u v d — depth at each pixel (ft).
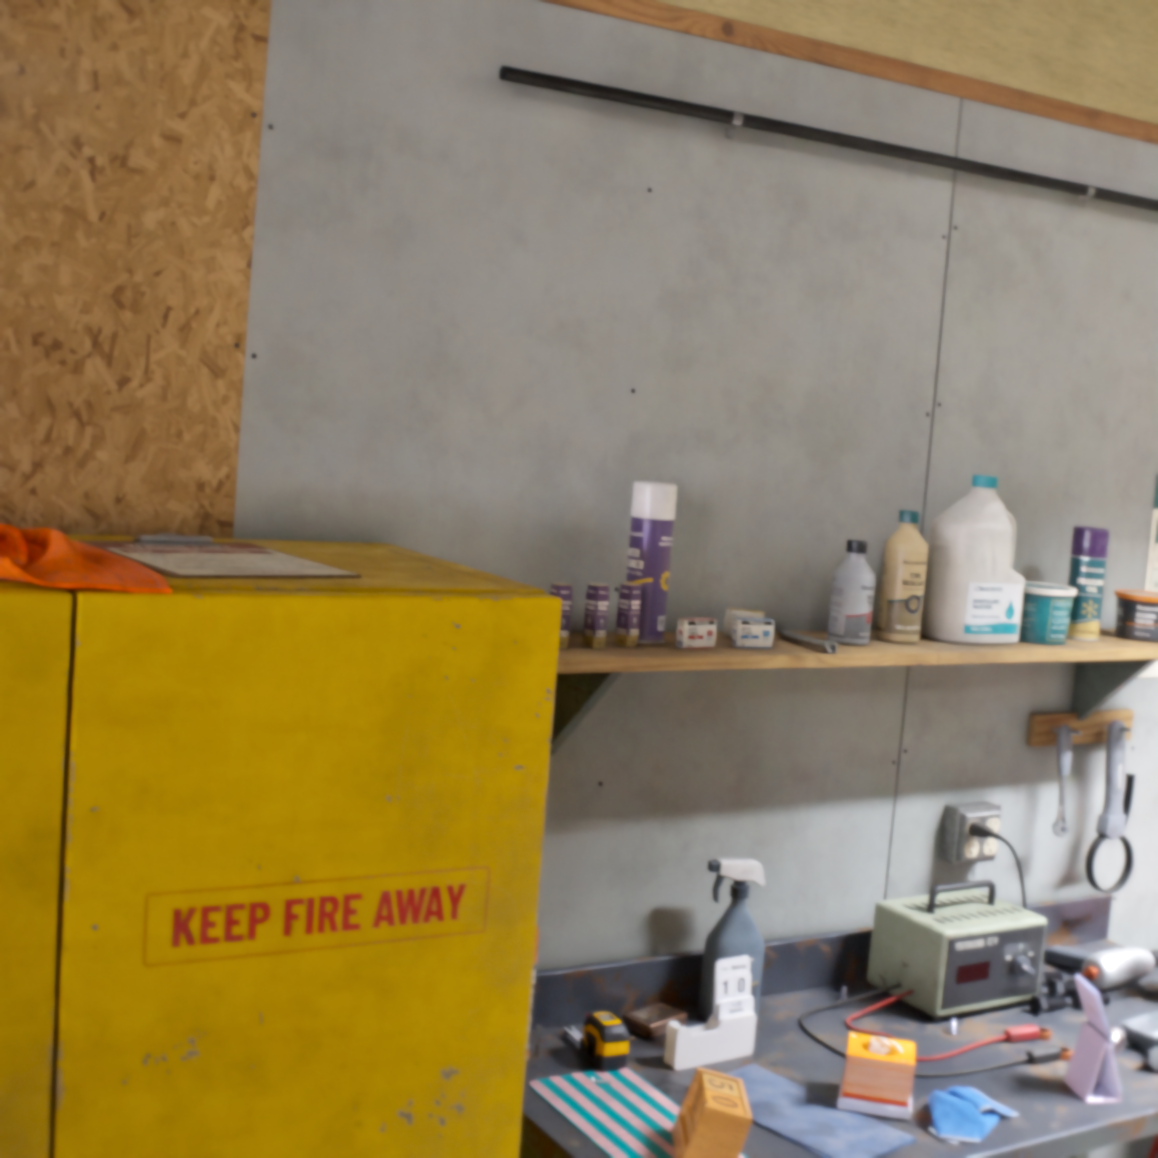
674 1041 7.714
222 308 6.934
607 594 7.533
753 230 8.326
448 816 5.856
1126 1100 7.725
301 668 5.501
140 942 5.303
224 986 5.474
